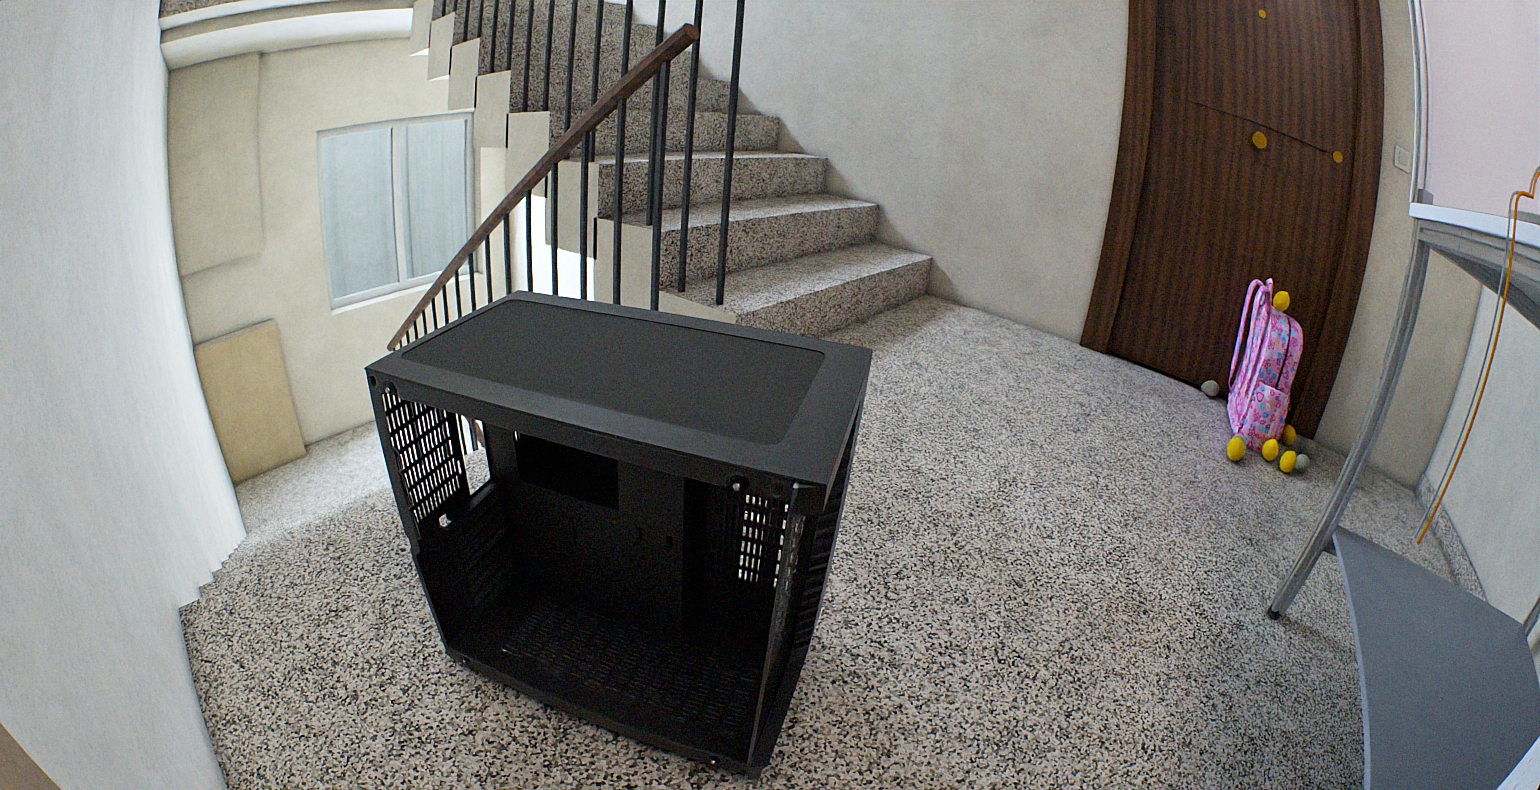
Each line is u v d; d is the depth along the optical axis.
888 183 2.431
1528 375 0.416
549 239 1.963
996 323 2.211
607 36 2.678
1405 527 0.945
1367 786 0.228
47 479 0.261
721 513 0.710
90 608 0.275
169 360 1.450
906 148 2.323
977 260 2.285
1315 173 1.261
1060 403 1.593
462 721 0.618
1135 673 0.716
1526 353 0.430
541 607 0.782
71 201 0.413
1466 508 0.712
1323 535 0.677
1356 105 1.022
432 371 0.508
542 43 2.165
